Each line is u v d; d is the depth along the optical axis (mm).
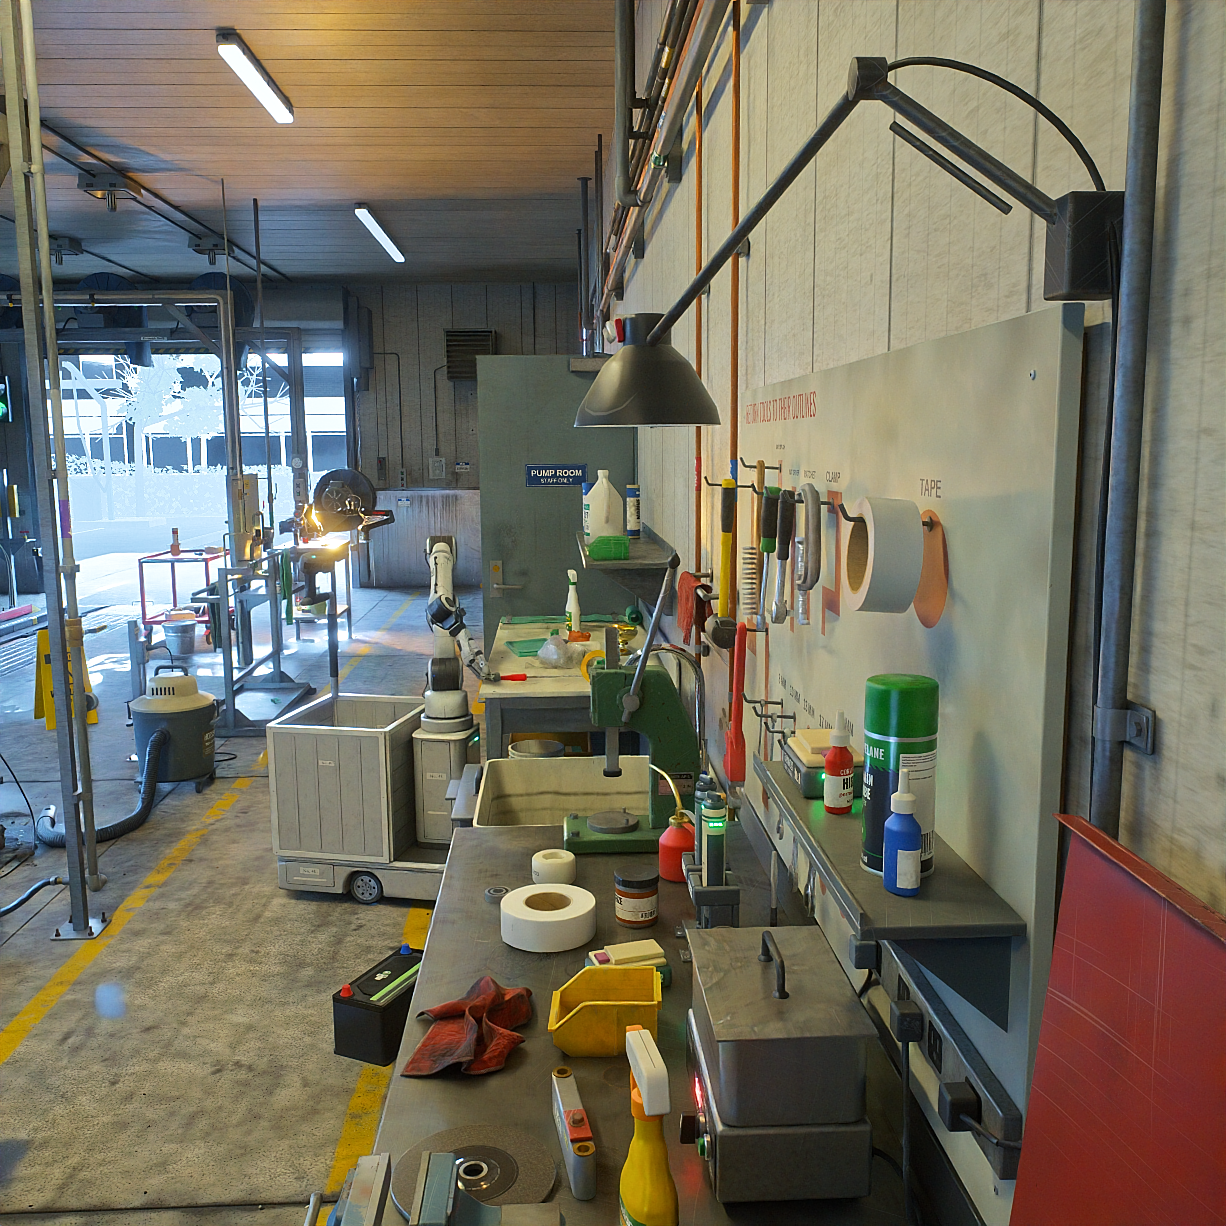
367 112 6577
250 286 13359
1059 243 802
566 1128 1256
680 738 2249
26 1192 2623
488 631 5594
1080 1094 753
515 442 5470
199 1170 2698
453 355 13413
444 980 1716
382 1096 3000
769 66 2091
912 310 1290
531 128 6946
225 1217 2532
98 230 10023
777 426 1905
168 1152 2769
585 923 1829
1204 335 714
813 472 1647
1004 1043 971
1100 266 792
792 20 1889
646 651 2183
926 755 1001
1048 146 932
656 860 2203
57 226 9822
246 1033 3330
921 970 1191
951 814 1093
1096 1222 719
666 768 2257
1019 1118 934
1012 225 1008
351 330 13077
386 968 3348
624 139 4012
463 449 13746
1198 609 726
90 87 6065
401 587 13867
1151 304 777
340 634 10427
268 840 4969
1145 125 742
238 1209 2559
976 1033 1036
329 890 4259
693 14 2751
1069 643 898
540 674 4004
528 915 1816
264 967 3753
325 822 4217
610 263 7610
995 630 976
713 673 2968
